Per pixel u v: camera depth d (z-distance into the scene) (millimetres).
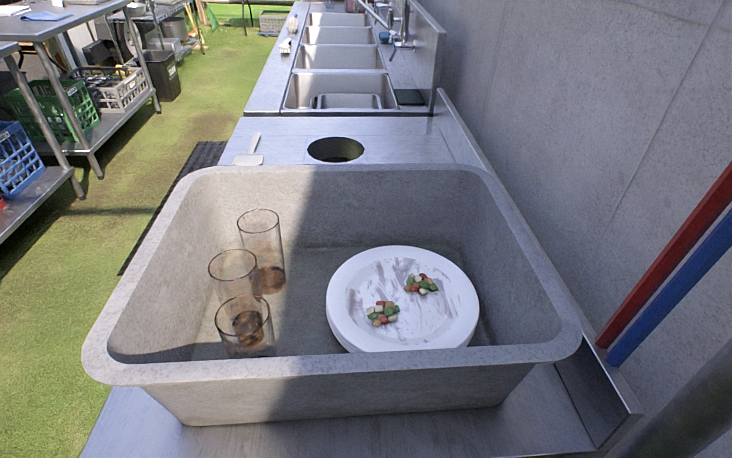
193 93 3919
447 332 591
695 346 474
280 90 1501
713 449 452
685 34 477
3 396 1448
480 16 1157
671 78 499
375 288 671
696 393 327
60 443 1328
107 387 1489
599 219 645
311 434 512
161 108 3597
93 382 1503
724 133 435
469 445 507
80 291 1857
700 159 465
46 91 2817
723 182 338
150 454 487
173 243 574
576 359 545
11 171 2092
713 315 451
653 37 523
